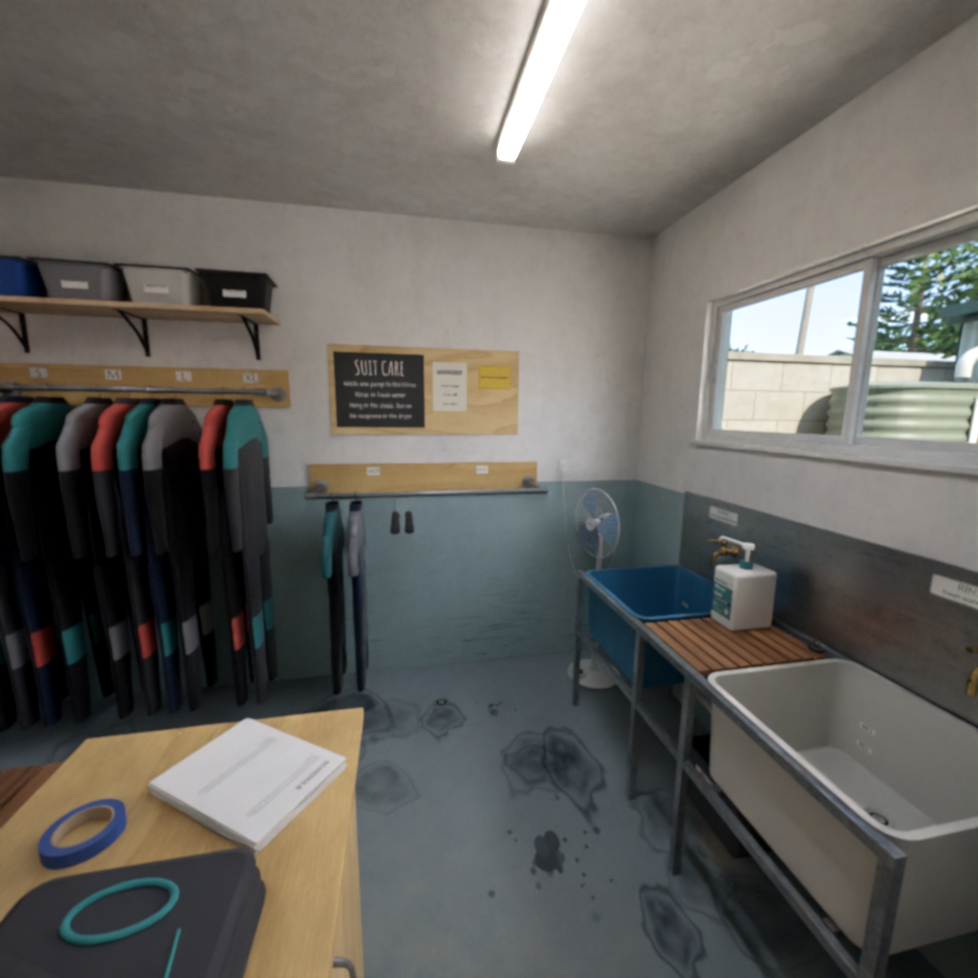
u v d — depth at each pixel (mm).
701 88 1518
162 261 2331
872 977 932
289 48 1369
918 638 1393
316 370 2562
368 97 1580
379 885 1600
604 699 2655
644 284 2859
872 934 930
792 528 1836
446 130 1760
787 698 1556
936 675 1348
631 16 1246
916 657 1400
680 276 2543
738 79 1476
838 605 1649
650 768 2142
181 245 2336
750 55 1377
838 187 1622
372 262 2528
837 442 1698
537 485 2694
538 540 3002
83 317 2303
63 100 1612
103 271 2084
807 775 1085
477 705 2588
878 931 918
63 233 2231
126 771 939
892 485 1467
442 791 1999
